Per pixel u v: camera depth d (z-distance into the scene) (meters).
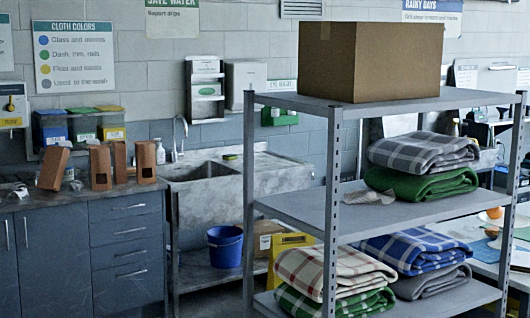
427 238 2.457
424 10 5.587
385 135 5.564
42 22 3.757
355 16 5.147
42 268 3.451
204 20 4.374
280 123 4.786
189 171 4.408
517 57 6.461
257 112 4.769
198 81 4.428
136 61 4.147
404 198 2.242
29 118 3.779
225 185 3.994
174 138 4.339
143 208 3.733
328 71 2.019
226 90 4.547
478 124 5.703
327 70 2.023
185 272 4.243
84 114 3.822
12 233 3.324
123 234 3.690
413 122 5.739
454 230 3.064
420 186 2.219
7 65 3.690
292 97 2.079
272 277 4.012
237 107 4.534
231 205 4.049
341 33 1.946
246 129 2.176
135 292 3.806
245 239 2.266
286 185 4.277
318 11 4.918
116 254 3.688
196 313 4.087
